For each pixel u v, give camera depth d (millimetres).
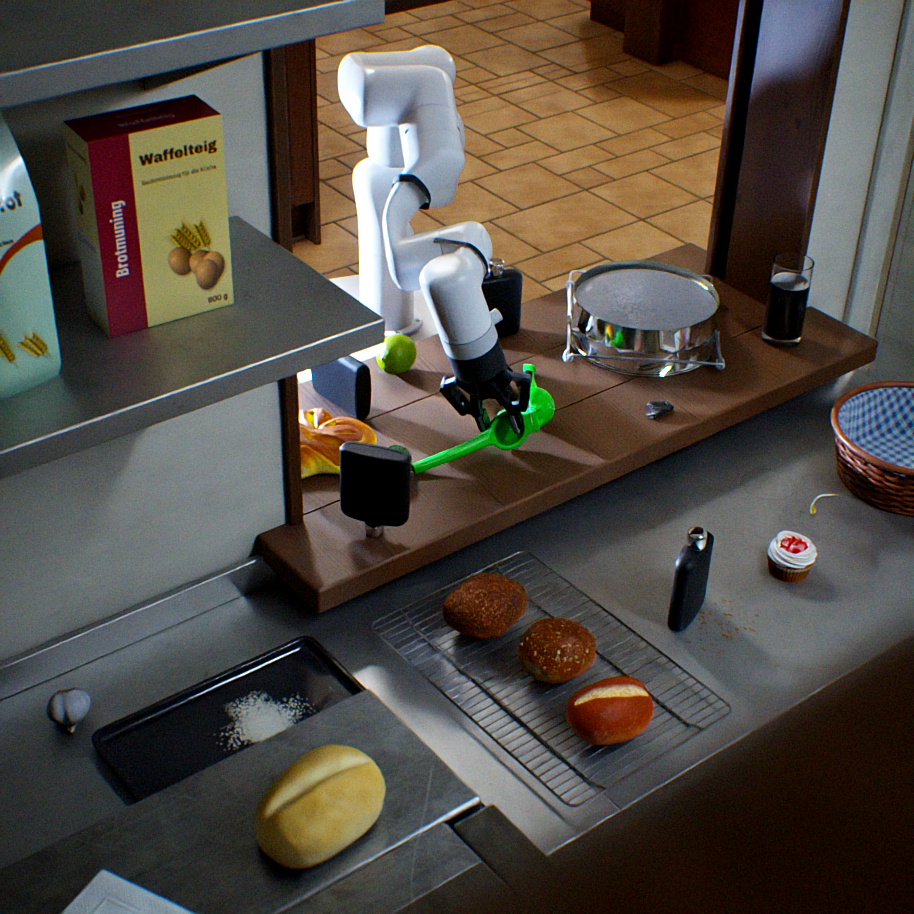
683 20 6159
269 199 1802
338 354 1570
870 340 2516
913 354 2670
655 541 2190
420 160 2109
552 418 2300
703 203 5147
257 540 2059
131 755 1818
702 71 6160
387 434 2254
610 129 5650
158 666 1951
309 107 4556
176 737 1844
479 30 6493
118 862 1108
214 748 1830
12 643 1882
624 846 67
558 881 65
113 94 1612
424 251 2067
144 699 1901
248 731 1854
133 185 1470
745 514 2248
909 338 2665
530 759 1834
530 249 4838
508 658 1979
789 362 2452
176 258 1537
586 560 2150
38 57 1235
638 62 6226
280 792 1112
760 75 2439
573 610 2061
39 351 1441
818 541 2199
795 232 2492
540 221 5004
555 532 2201
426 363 2422
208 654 1972
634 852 66
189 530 1974
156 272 1532
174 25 1304
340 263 4729
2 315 1394
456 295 2008
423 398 2339
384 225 2100
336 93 5872
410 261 2071
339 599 1988
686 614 2016
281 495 2047
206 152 1496
